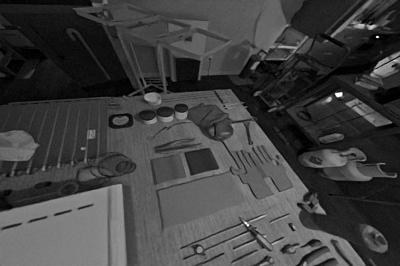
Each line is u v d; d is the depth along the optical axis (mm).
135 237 356
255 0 1328
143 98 664
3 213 235
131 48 1492
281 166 538
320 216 428
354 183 1380
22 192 378
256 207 441
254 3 1352
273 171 520
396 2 2284
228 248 369
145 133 548
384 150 1732
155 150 505
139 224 373
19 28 901
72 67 1271
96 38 1163
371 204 1271
